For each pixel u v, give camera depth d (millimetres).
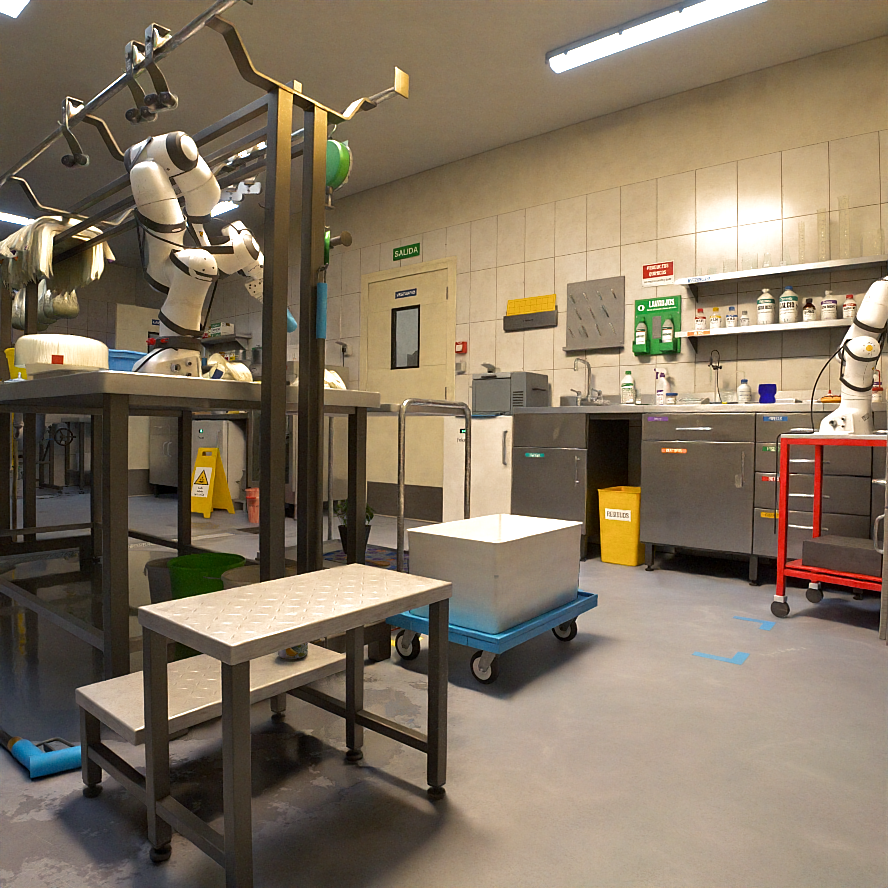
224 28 1532
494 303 4702
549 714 1627
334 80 3769
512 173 4597
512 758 1399
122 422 1472
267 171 1666
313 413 1765
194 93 3902
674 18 3004
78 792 1207
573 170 4289
